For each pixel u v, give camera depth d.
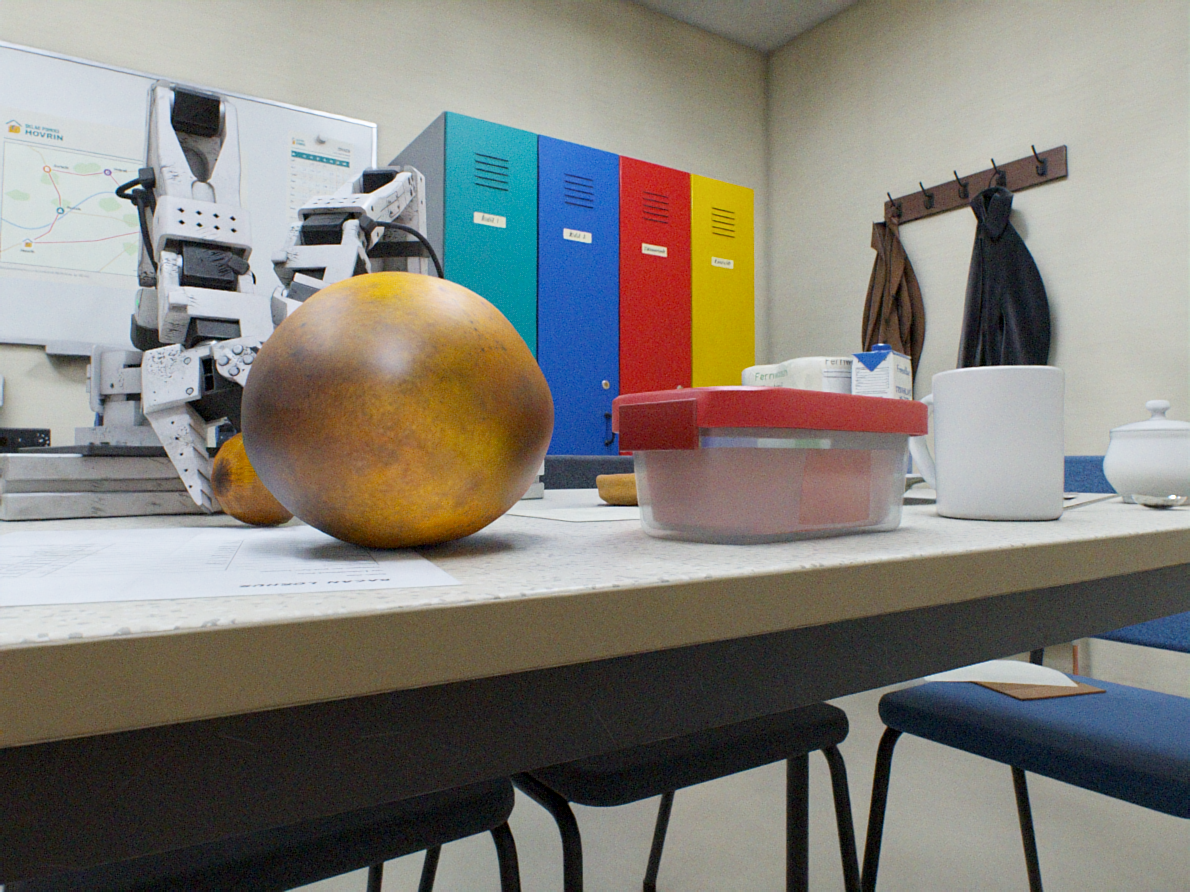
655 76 3.354
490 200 2.345
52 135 2.179
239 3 2.464
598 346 2.540
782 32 3.524
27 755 0.191
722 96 3.558
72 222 2.203
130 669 0.166
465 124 2.306
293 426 0.276
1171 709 1.048
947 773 2.027
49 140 2.175
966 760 2.116
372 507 0.285
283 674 0.183
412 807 0.756
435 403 0.280
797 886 1.306
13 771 0.189
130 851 0.202
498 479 0.307
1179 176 2.289
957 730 1.010
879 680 0.364
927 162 2.995
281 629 0.183
